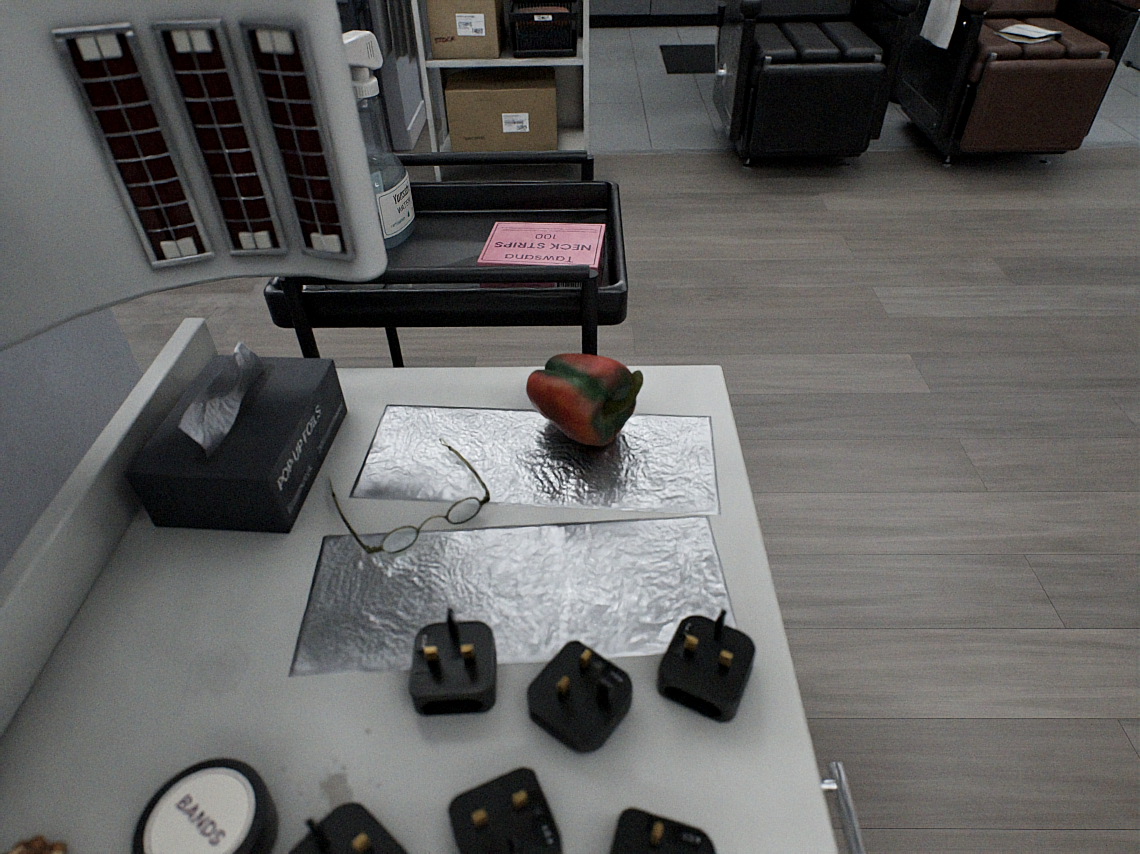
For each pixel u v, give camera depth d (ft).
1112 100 11.912
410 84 10.900
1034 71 8.868
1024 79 8.928
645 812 1.299
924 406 6.301
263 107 1.618
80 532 1.741
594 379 1.992
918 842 3.748
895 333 7.121
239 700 1.560
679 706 1.532
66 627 1.692
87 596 1.767
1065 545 5.154
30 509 3.373
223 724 1.521
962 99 9.429
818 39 9.358
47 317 1.734
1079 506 5.422
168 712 1.542
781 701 1.536
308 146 1.663
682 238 8.652
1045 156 10.263
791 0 9.901
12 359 3.272
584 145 9.596
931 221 8.860
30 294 1.687
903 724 4.211
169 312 7.643
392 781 1.428
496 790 1.335
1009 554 5.104
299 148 1.655
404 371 2.415
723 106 10.152
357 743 1.485
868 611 4.780
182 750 1.481
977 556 5.096
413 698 1.490
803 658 4.536
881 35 9.294
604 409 2.039
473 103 9.331
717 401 2.271
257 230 1.819
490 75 9.699
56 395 3.544
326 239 1.805
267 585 1.782
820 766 4.043
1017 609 4.771
